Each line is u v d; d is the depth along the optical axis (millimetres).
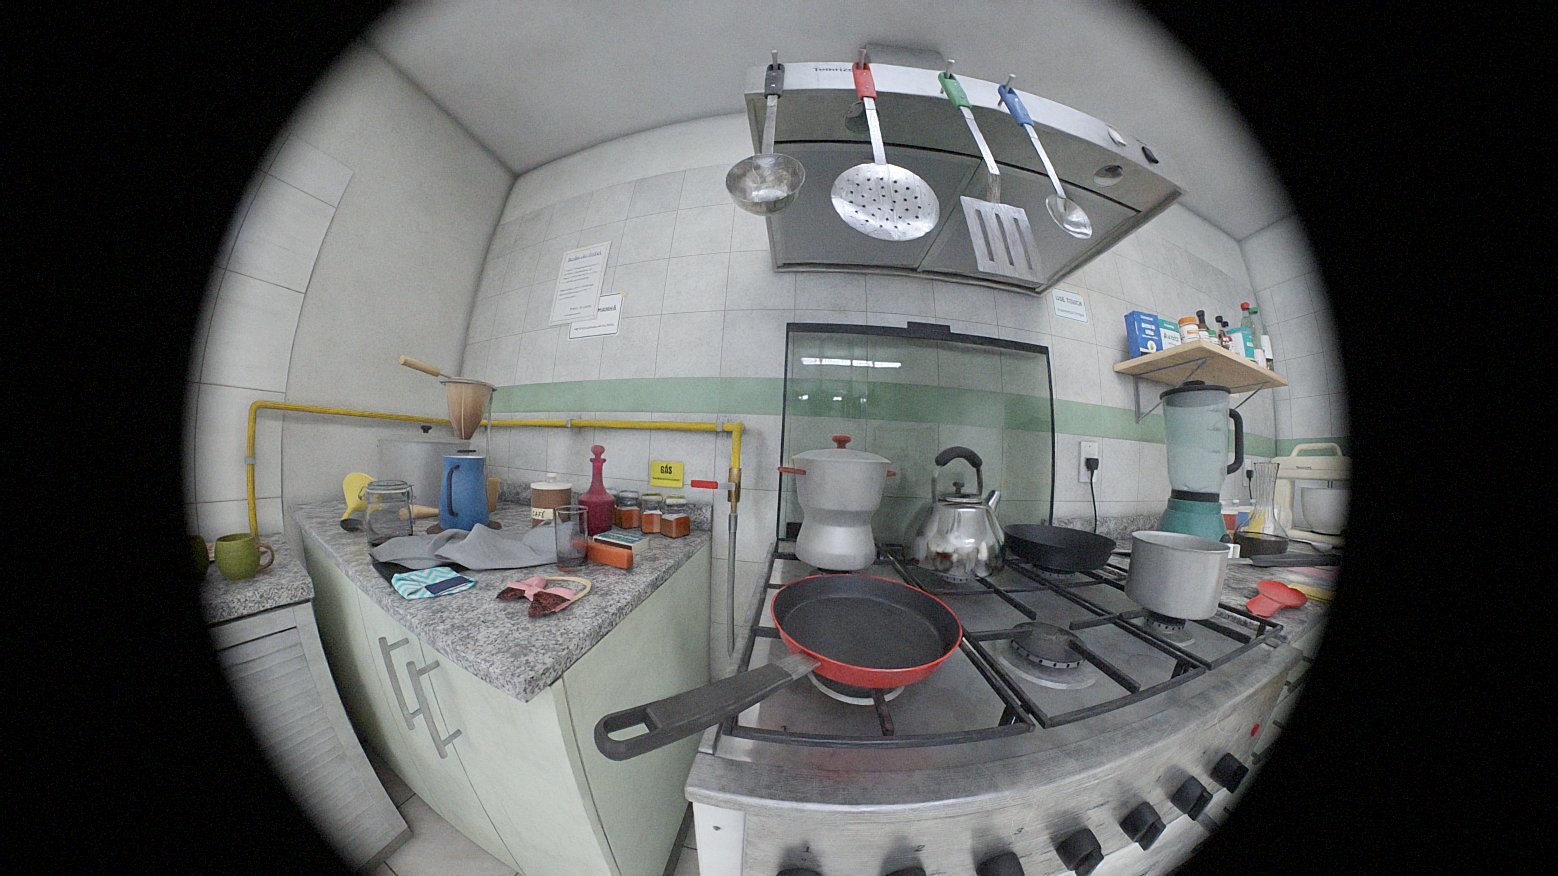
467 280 898
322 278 364
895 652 246
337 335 455
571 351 868
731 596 678
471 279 916
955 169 385
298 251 266
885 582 365
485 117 615
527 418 888
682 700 138
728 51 574
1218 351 335
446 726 256
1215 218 478
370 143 331
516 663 209
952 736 150
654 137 866
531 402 887
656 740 109
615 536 590
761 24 482
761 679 172
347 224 382
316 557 338
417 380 767
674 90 709
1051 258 532
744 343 795
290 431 347
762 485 783
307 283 322
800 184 246
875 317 751
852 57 569
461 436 522
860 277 757
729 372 799
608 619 328
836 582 381
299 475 376
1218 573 160
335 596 316
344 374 499
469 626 238
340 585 307
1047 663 226
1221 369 388
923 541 476
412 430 766
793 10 434
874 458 473
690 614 632
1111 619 240
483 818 255
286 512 331
